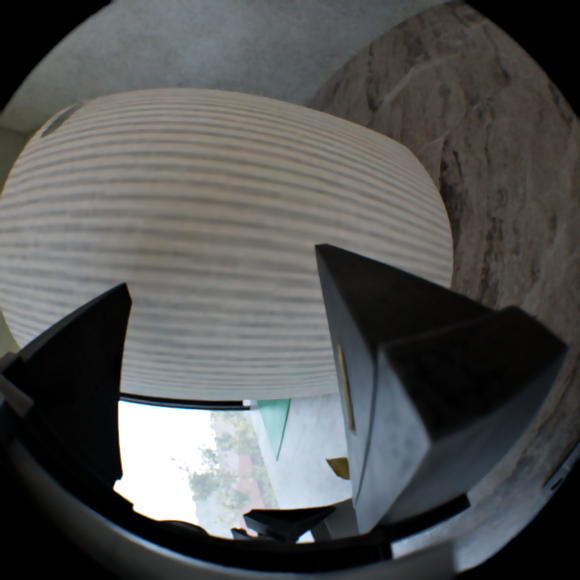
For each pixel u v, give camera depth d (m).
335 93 0.399
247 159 0.118
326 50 0.381
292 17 0.244
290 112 0.148
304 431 0.460
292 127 0.137
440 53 0.116
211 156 0.112
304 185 0.129
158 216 0.105
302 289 0.138
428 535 0.097
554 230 0.072
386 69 0.226
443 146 0.174
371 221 0.144
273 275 0.131
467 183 0.155
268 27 0.290
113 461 0.056
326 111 0.446
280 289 0.135
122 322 0.093
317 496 0.354
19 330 0.085
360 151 0.155
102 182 0.090
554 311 0.075
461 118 0.138
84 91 0.349
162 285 0.114
